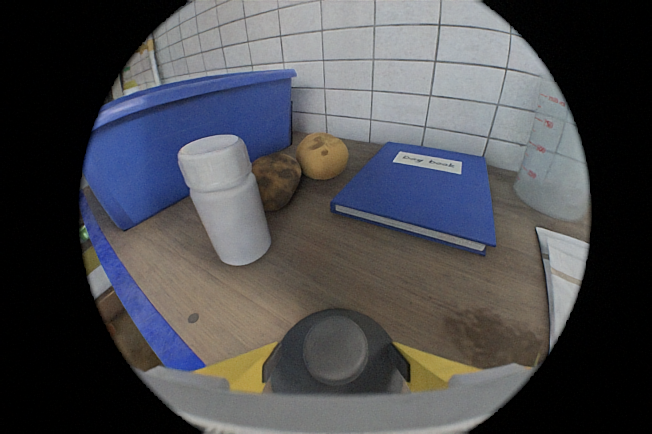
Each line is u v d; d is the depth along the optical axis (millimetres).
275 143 375
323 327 106
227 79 251
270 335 135
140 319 139
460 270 171
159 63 667
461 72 294
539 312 135
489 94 290
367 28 326
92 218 244
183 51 572
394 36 314
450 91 315
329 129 464
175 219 238
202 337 133
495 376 52
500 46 250
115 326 933
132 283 165
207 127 260
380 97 376
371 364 114
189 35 527
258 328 139
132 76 832
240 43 462
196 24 494
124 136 185
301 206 252
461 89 306
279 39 411
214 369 70
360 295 157
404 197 233
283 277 172
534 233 201
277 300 156
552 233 196
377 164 303
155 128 209
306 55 403
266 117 336
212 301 155
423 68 318
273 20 395
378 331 131
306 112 472
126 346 858
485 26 245
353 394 102
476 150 339
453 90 313
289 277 172
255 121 321
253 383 77
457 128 338
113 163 184
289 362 116
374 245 198
